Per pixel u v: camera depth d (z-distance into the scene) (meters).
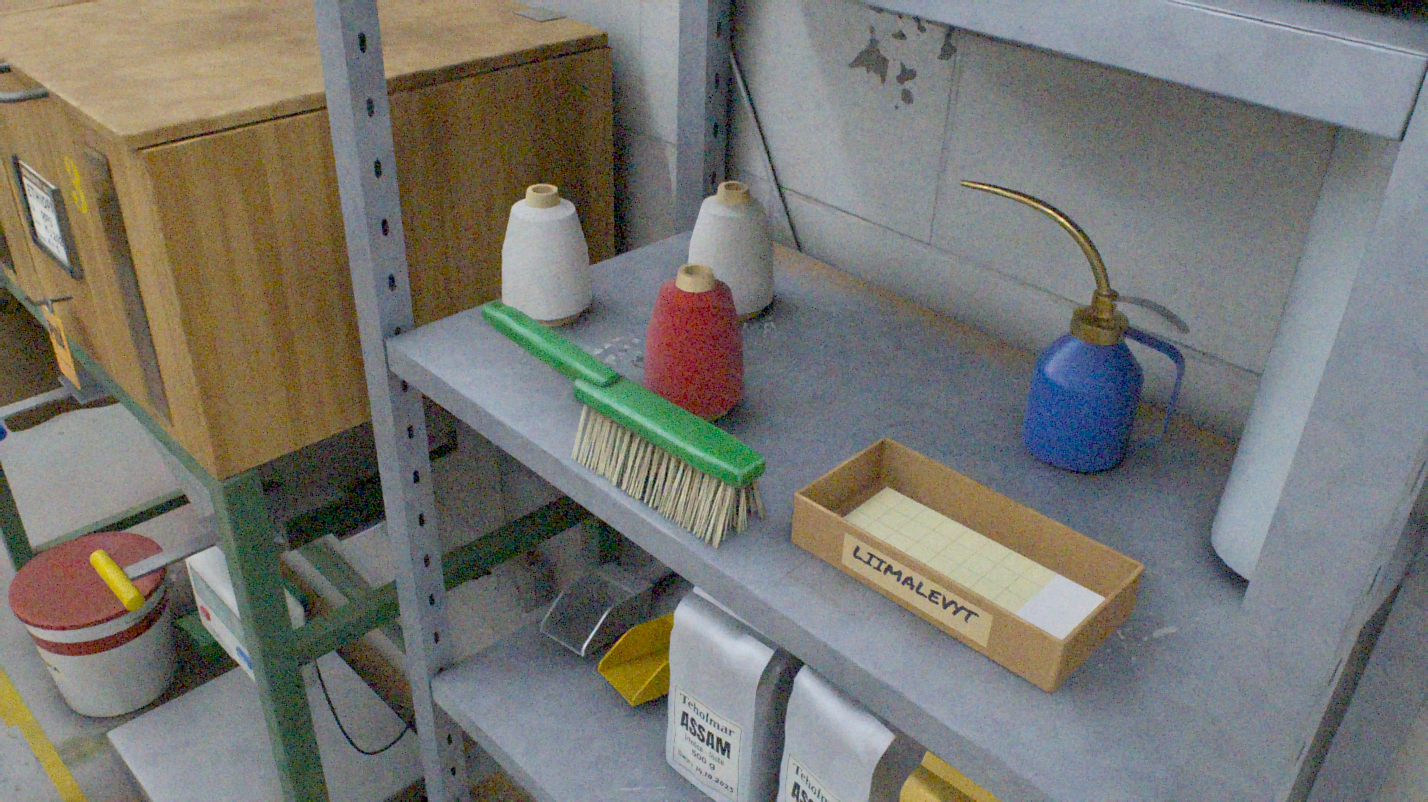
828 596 0.755
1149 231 0.927
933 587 0.721
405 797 2.199
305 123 1.055
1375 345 0.422
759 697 1.010
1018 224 1.012
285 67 1.112
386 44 1.187
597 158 1.313
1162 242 0.922
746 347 1.026
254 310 1.095
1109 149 0.927
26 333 2.253
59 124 1.103
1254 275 0.878
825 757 0.968
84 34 1.191
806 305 1.097
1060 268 0.998
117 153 1.010
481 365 0.987
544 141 1.252
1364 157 0.625
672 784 1.127
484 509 1.956
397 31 1.229
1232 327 0.905
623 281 1.128
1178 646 0.725
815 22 1.092
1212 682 0.700
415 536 1.139
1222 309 0.906
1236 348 0.909
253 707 2.340
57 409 2.365
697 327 0.878
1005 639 0.696
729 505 0.833
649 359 0.909
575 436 0.901
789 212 1.205
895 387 0.977
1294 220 0.843
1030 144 0.976
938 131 1.037
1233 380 0.920
